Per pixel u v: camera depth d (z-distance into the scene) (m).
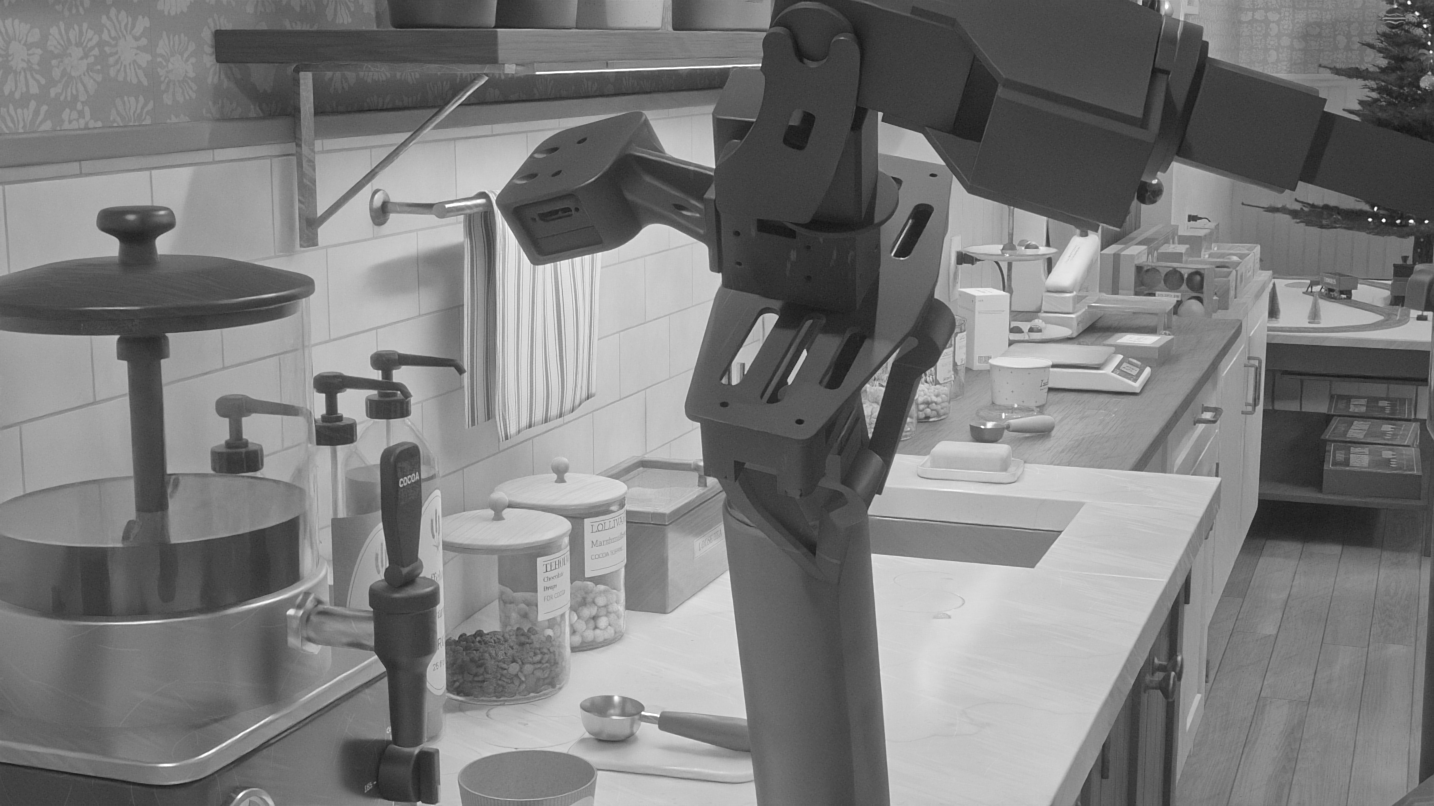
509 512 1.650
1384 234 7.218
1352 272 8.436
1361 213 7.892
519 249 1.729
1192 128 0.546
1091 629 1.808
